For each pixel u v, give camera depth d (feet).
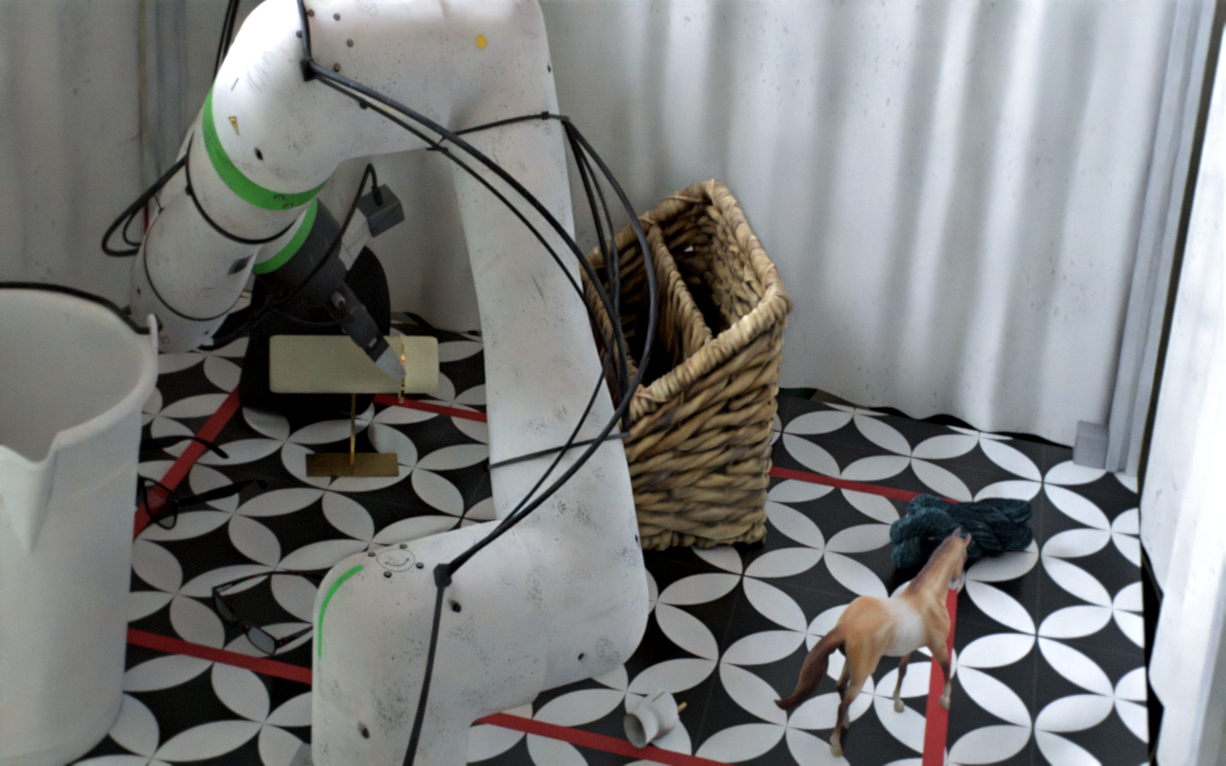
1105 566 7.816
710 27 8.364
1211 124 7.590
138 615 6.993
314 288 7.342
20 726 6.131
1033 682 7.112
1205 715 4.747
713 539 7.625
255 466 7.907
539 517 5.818
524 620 5.663
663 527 7.560
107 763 6.307
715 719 6.770
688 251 8.426
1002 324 8.504
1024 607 7.519
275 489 7.774
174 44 8.739
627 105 8.583
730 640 7.172
